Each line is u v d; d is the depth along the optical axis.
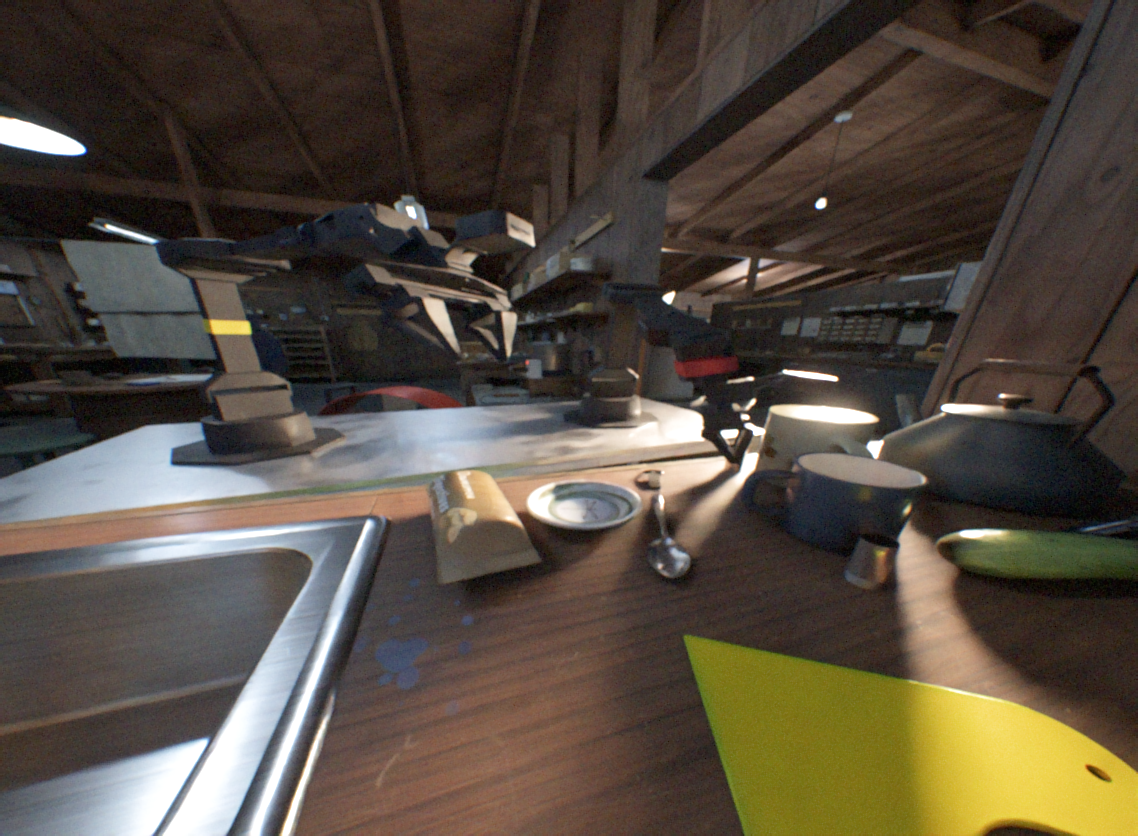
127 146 2.659
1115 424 0.453
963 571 0.258
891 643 0.195
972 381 0.575
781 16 0.825
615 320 0.719
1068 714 0.159
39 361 2.914
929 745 0.143
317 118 2.449
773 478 0.406
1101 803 0.126
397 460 0.550
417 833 0.117
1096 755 0.141
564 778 0.133
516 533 0.245
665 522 0.304
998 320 0.542
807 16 0.770
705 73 1.067
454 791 0.128
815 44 0.793
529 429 0.747
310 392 4.626
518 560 0.232
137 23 1.808
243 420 0.554
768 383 0.395
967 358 0.578
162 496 0.418
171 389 1.731
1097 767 0.137
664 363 2.018
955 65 2.187
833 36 0.771
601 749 0.142
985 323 0.555
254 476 0.480
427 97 2.305
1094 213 0.454
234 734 0.144
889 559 0.227
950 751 0.141
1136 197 0.425
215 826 0.117
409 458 0.560
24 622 0.237
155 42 1.905
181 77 2.113
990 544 0.244
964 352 0.581
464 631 0.198
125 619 0.254
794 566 0.260
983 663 0.184
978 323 0.563
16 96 2.139
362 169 3.005
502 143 2.719
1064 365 0.341
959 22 1.846
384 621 0.203
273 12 1.776
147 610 0.256
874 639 0.197
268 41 1.918
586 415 0.825
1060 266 0.483
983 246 4.889
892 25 1.774
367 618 0.205
